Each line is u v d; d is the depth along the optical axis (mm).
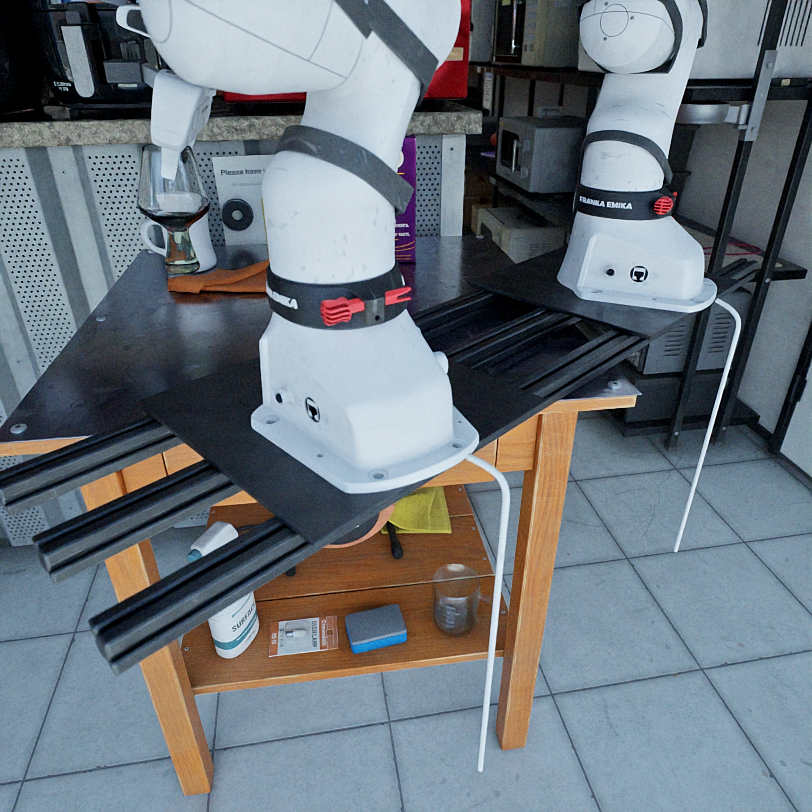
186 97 701
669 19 683
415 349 531
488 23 3102
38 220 1191
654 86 803
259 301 971
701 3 763
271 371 569
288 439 546
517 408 610
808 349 1733
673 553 1543
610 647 1303
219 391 642
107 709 1184
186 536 1604
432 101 1336
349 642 1059
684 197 2293
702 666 1261
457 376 669
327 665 1019
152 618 396
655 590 1438
